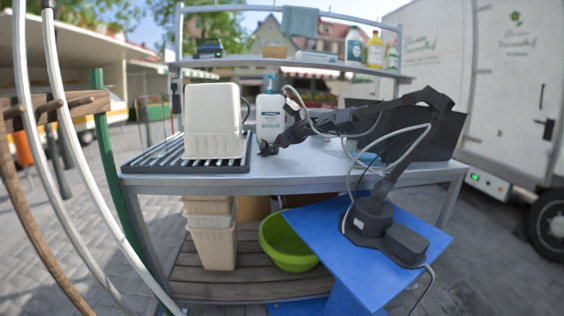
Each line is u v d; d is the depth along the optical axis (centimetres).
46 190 20.7
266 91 85.2
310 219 62.4
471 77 153.7
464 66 160.4
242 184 54.5
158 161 56.1
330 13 93.2
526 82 93.4
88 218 133.0
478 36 133.0
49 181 21.2
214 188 55.8
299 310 83.4
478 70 142.8
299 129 62.3
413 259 39.2
